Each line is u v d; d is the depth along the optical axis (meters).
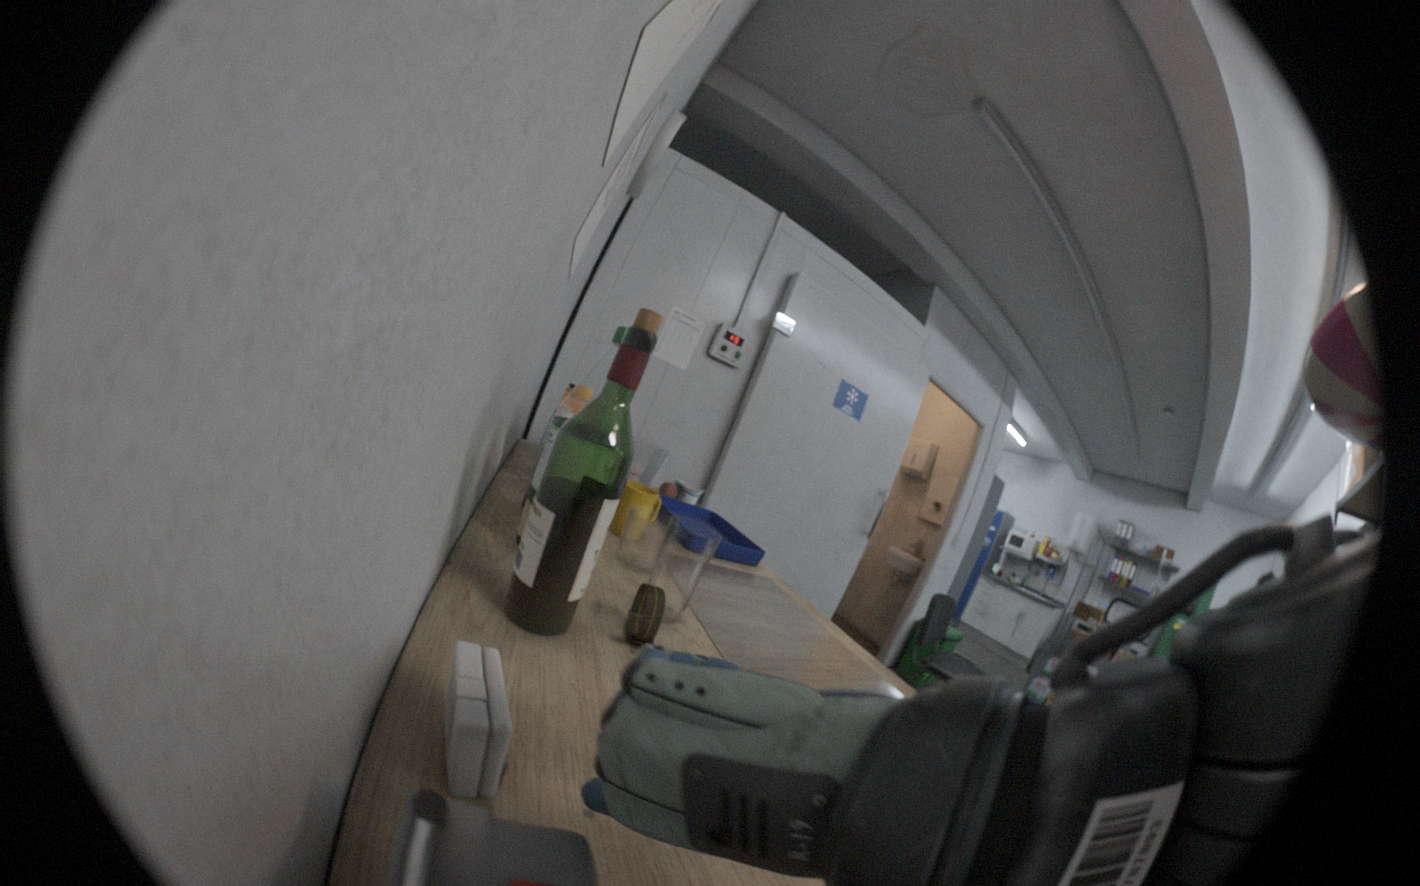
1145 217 0.735
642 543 0.730
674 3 0.153
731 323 1.567
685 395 1.554
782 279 1.610
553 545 0.318
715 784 0.071
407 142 0.056
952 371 2.255
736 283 1.545
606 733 0.093
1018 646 3.398
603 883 0.114
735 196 1.477
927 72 0.895
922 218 1.795
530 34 0.067
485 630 0.294
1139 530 2.694
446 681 0.214
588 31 0.097
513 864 0.054
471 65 0.057
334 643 0.098
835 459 1.767
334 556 0.095
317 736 0.075
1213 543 1.617
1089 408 2.469
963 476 2.555
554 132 0.149
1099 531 2.118
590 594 0.452
